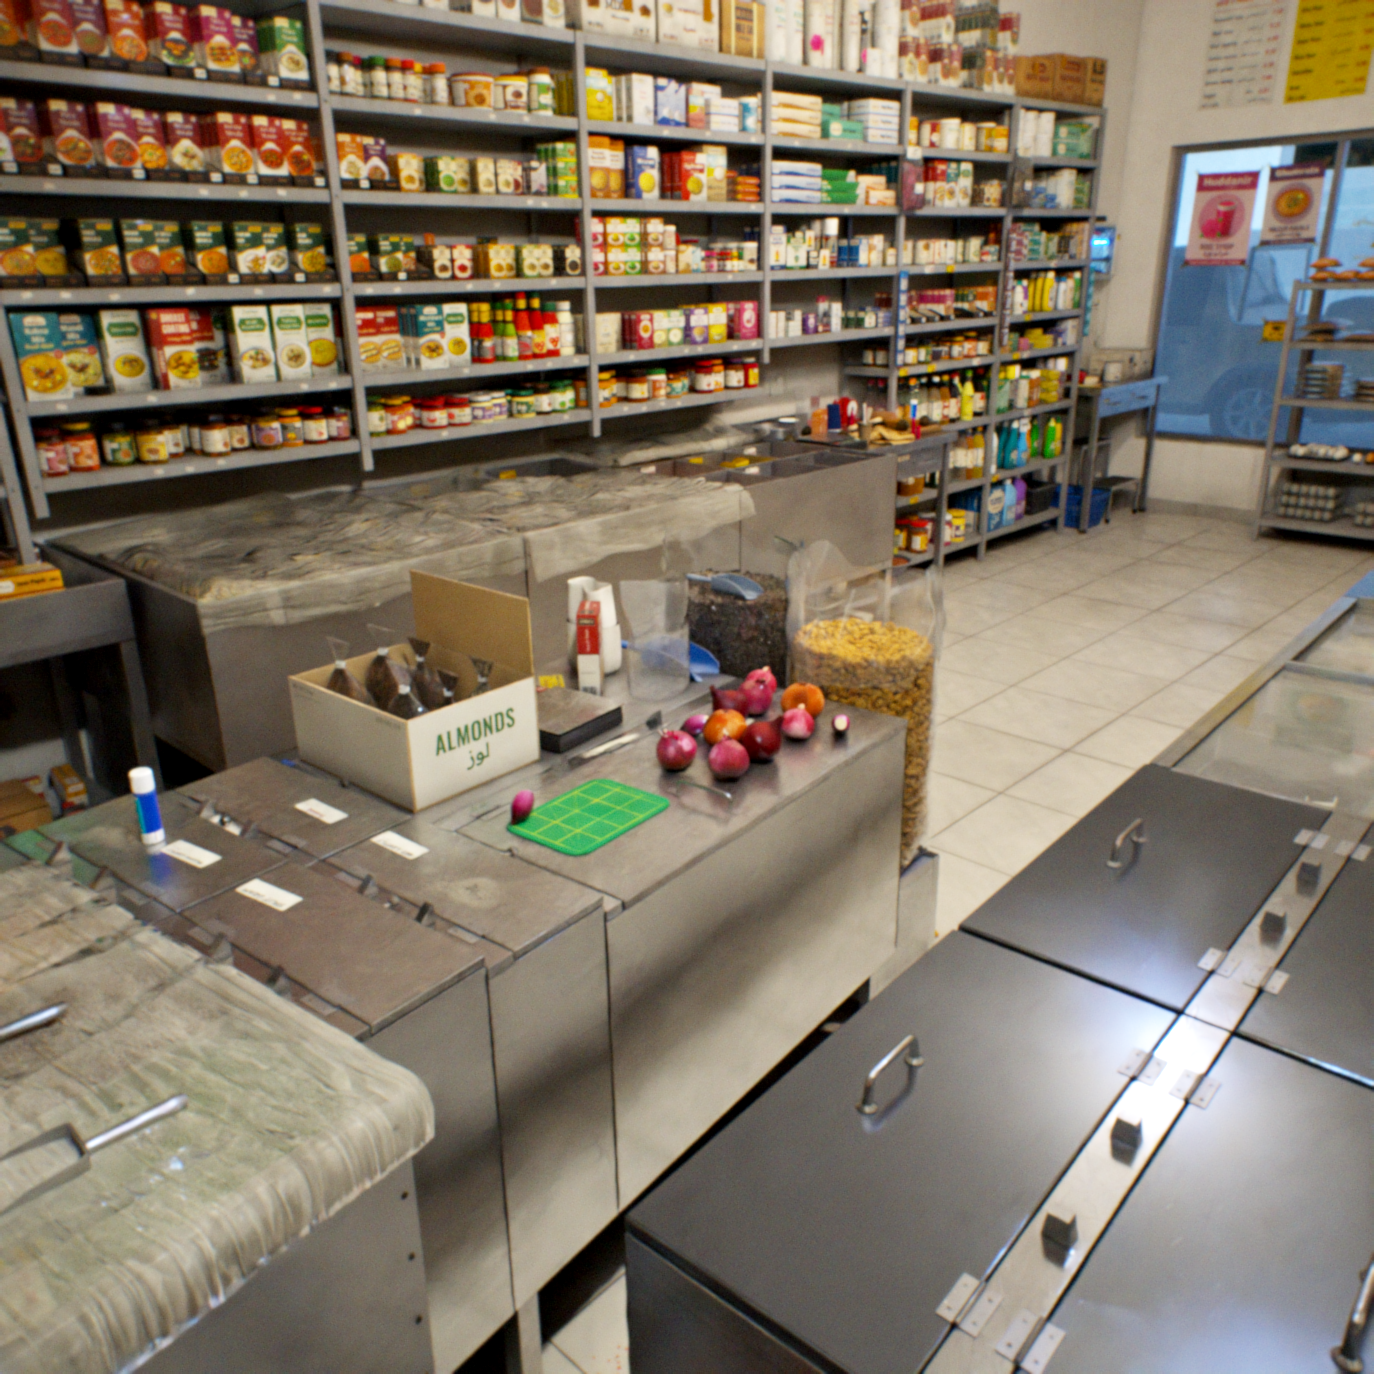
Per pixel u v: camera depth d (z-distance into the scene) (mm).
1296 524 6559
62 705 3384
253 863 1674
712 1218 1048
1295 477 6916
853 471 4251
